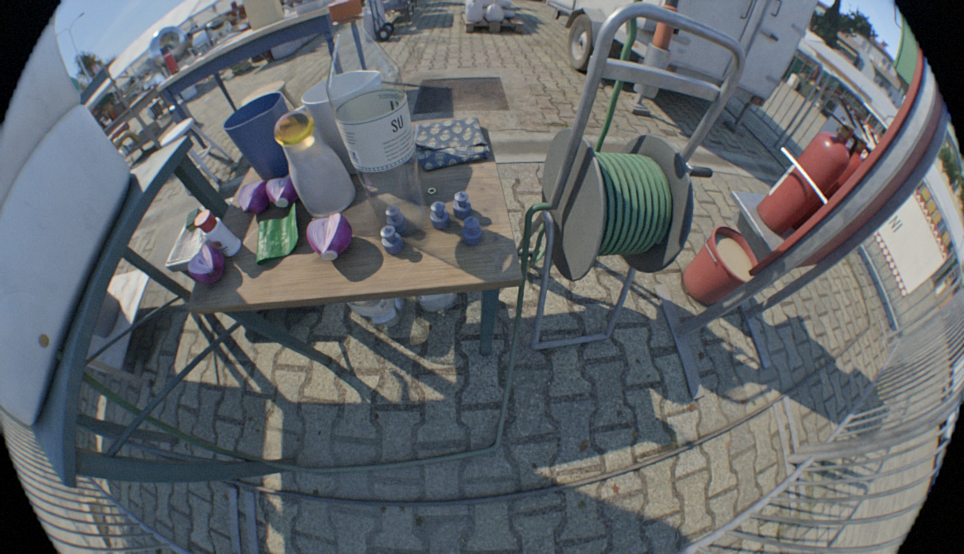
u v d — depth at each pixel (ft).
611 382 2.678
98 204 0.645
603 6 5.285
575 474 2.234
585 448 2.349
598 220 1.411
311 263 1.320
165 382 2.457
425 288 1.251
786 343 2.726
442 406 2.592
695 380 2.580
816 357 2.546
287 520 1.884
